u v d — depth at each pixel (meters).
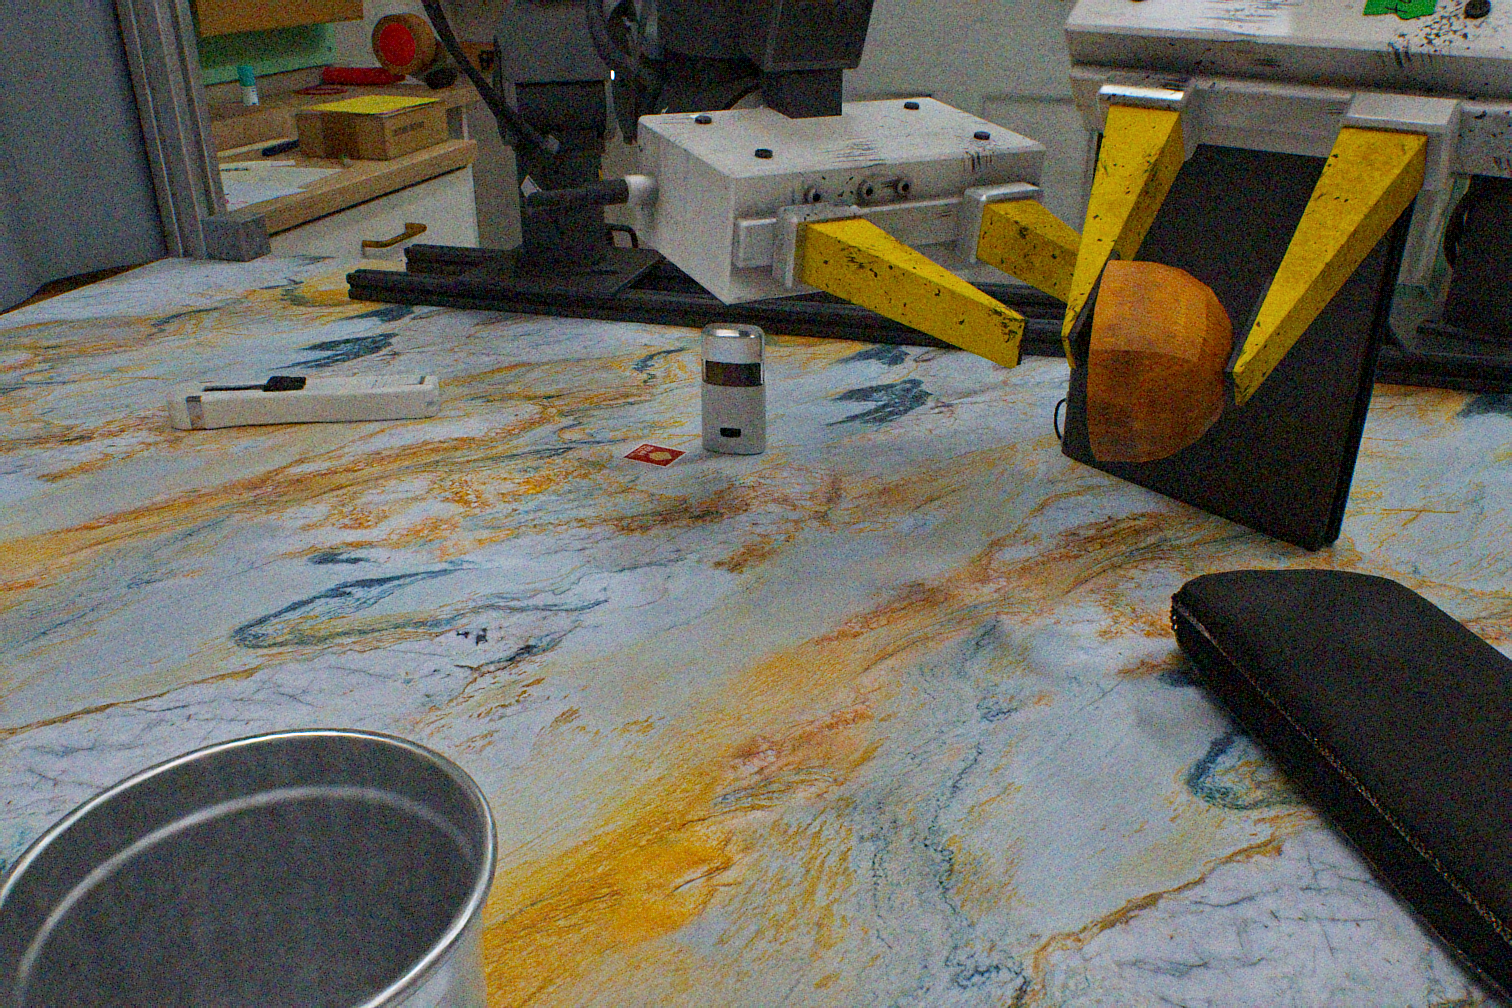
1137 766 0.426
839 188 0.412
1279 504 0.577
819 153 0.416
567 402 0.753
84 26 0.982
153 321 0.909
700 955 0.349
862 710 0.457
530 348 0.849
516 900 0.368
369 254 1.497
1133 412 0.319
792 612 0.522
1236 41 0.351
